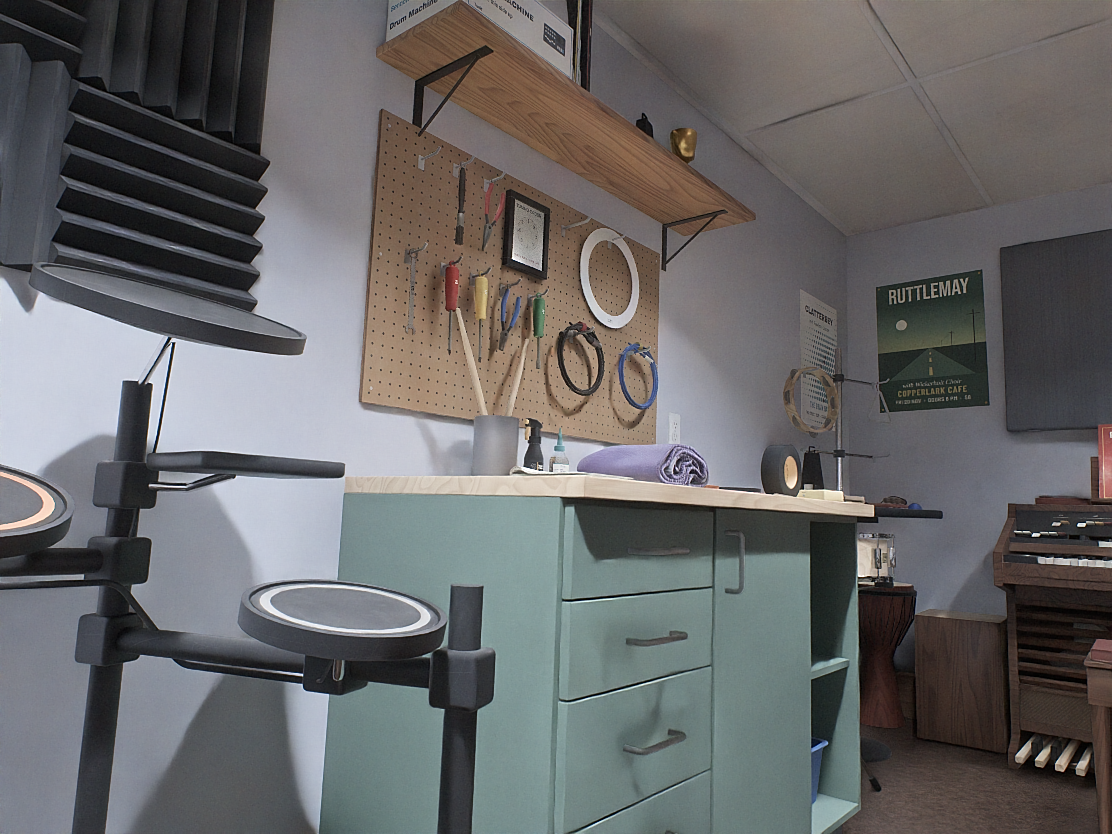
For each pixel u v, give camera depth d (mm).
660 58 2407
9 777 1058
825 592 2114
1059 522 2822
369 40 1603
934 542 3386
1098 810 2093
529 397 1910
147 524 1214
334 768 1389
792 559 1707
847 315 3761
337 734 1396
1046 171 3060
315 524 1444
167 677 1224
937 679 2991
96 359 1170
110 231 1148
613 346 2201
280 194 1425
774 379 3065
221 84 1314
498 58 1598
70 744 1116
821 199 3405
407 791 1260
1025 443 3211
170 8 1247
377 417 1567
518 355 1888
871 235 3734
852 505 1948
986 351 3347
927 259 3553
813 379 3376
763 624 1579
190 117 1264
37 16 1107
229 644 936
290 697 1385
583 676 1118
